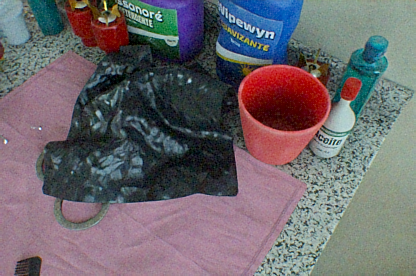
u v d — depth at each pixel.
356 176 0.472
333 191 0.459
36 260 0.405
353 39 0.499
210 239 0.423
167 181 0.459
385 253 0.806
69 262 0.408
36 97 0.554
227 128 0.518
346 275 0.997
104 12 0.519
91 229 0.430
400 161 0.596
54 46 0.623
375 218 0.742
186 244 0.420
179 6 0.504
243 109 0.416
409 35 0.448
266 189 0.461
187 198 0.454
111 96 0.498
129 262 0.408
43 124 0.523
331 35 0.516
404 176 0.614
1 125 0.522
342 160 0.486
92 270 0.403
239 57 0.497
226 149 0.493
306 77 0.450
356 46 0.504
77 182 0.438
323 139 0.458
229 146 0.496
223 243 0.420
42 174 0.469
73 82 0.571
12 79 0.577
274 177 0.471
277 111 0.510
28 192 0.460
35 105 0.544
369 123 0.523
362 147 0.498
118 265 0.406
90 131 0.509
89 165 0.439
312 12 0.510
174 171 0.464
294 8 0.413
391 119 0.527
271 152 0.444
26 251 0.416
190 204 0.449
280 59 0.482
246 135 0.456
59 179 0.447
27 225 0.434
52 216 0.440
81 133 0.510
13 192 0.460
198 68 0.583
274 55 0.471
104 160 0.441
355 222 0.797
